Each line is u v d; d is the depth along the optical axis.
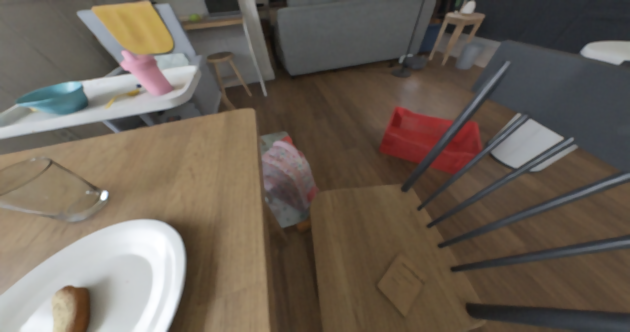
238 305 0.177
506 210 0.980
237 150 0.338
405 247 0.463
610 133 0.214
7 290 0.179
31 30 1.036
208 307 0.177
